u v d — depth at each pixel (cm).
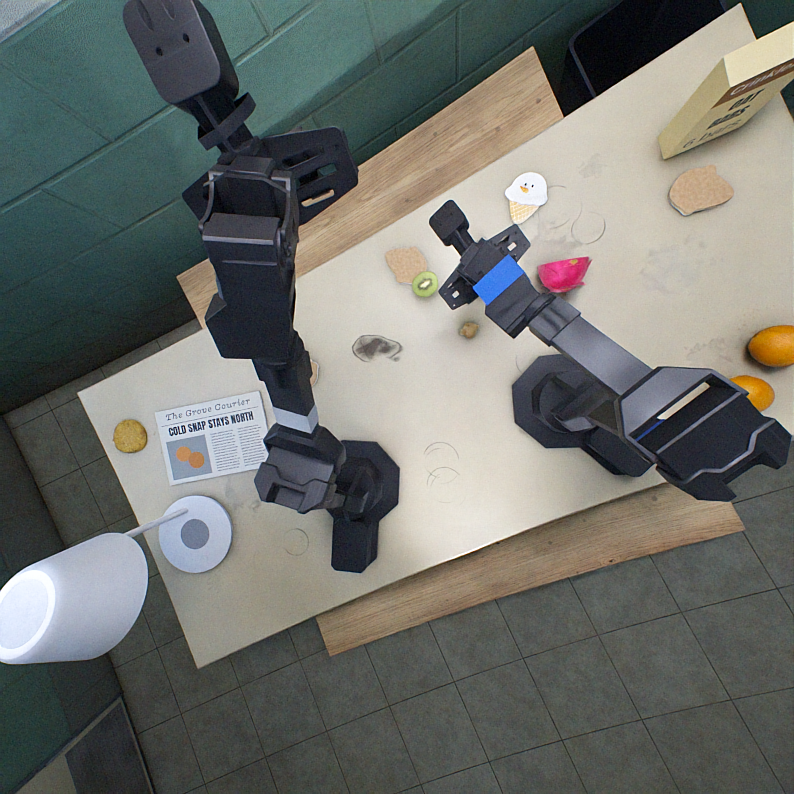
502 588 115.9
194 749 184.9
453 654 164.3
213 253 25.9
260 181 27.5
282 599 95.4
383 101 109.2
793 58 60.7
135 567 70.5
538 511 84.7
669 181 78.4
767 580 145.2
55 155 87.1
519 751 161.6
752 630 146.7
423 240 86.3
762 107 76.0
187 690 184.7
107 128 85.8
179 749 186.1
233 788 182.4
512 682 160.9
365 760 172.2
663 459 39.0
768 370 77.1
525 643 159.4
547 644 158.0
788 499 143.1
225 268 26.4
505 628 160.4
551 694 158.6
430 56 103.7
